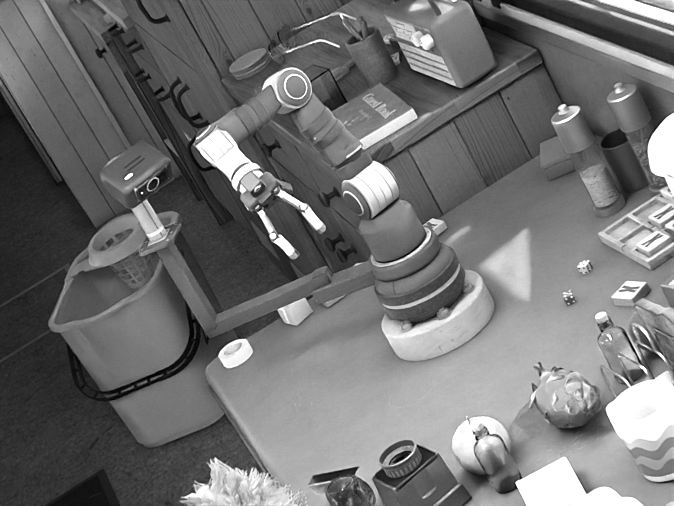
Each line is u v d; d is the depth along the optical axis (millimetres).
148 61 5123
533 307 2640
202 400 4554
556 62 3061
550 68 3113
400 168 3100
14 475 4908
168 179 2643
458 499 2270
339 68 3501
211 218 5888
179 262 2738
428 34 3059
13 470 4939
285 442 2652
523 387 2458
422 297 2627
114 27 5382
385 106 3155
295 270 4601
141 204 2695
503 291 2730
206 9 3849
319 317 2968
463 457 2283
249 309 2766
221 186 5267
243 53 3899
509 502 2235
